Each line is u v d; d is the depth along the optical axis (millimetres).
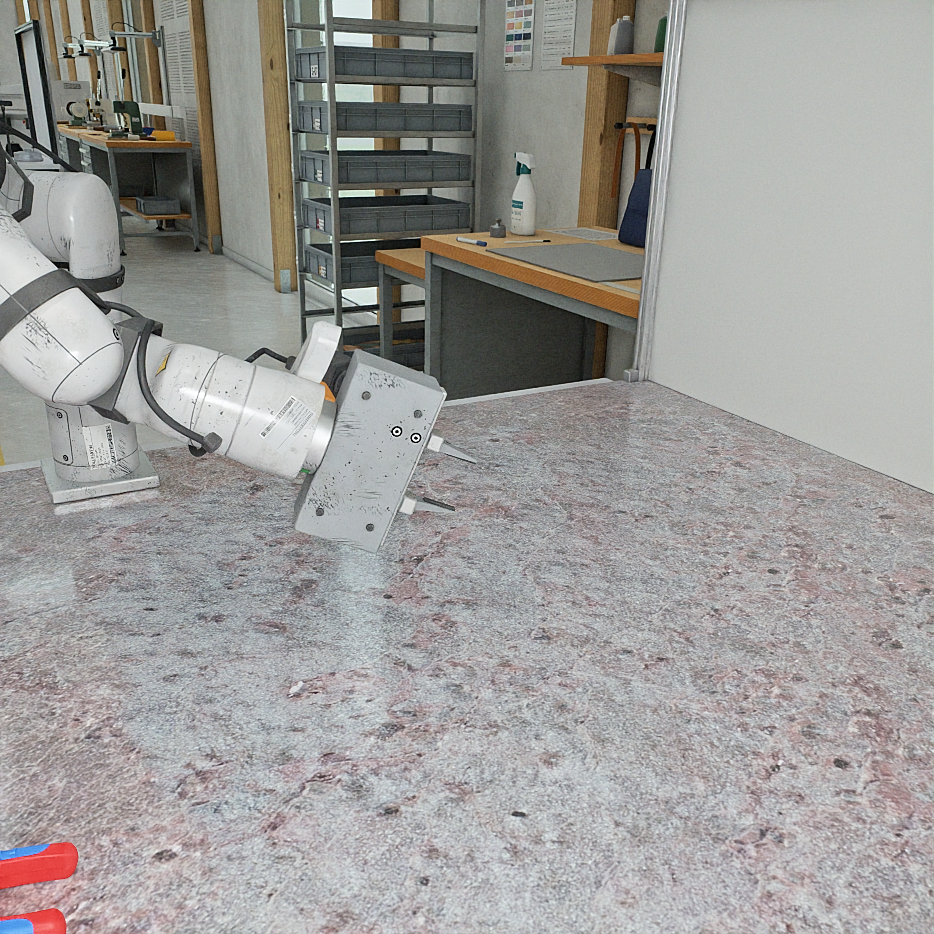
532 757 637
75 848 536
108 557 898
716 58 1275
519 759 635
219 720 668
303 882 533
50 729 656
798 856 560
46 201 922
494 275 2509
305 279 6443
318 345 659
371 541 692
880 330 1115
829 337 1182
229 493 1047
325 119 3493
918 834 580
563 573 886
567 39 3302
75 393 588
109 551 909
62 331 576
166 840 561
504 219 3872
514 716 679
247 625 788
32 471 1095
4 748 636
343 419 653
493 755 638
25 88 7564
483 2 3502
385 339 3660
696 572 894
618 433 1265
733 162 1277
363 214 3593
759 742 658
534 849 560
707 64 1291
